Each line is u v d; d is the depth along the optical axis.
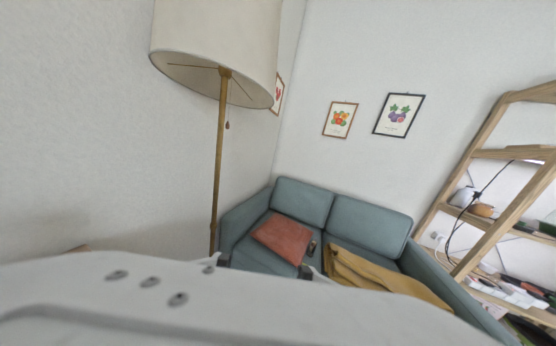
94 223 0.324
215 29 0.213
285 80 1.116
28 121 0.214
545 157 0.536
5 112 0.196
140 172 0.381
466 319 0.508
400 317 0.051
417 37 0.848
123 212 0.372
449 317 0.056
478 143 0.803
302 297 0.054
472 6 0.734
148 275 0.052
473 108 0.815
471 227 0.929
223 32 0.218
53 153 0.245
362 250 0.949
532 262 0.840
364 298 0.061
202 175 0.599
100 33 0.252
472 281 0.718
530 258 0.840
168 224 0.514
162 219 0.485
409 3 0.830
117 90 0.295
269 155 1.297
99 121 0.285
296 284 0.063
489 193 0.860
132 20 0.283
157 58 0.299
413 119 0.925
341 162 1.192
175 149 0.454
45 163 0.240
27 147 0.220
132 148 0.349
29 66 0.202
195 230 0.662
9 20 0.179
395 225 0.897
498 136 0.796
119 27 0.270
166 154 0.432
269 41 0.277
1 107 0.192
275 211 1.239
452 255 1.004
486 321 0.478
